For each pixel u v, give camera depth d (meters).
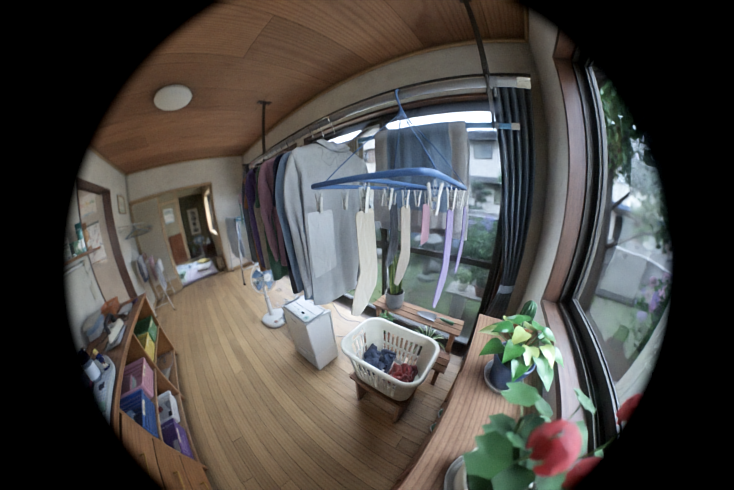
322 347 1.254
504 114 0.616
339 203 0.787
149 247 1.793
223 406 0.851
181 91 0.523
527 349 0.280
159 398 0.575
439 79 0.700
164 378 0.665
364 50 0.730
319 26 0.465
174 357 1.034
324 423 0.884
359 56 0.796
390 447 0.736
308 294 0.770
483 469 0.093
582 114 0.225
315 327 1.162
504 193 0.778
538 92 0.452
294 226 0.644
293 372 1.255
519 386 0.164
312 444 0.742
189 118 0.955
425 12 0.350
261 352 1.417
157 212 1.810
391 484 0.523
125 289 1.121
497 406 0.312
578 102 0.212
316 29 0.486
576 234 0.402
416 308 1.398
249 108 1.263
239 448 0.608
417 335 0.907
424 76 0.791
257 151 2.380
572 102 0.229
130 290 1.161
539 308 0.572
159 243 1.947
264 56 0.615
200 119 1.075
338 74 1.014
